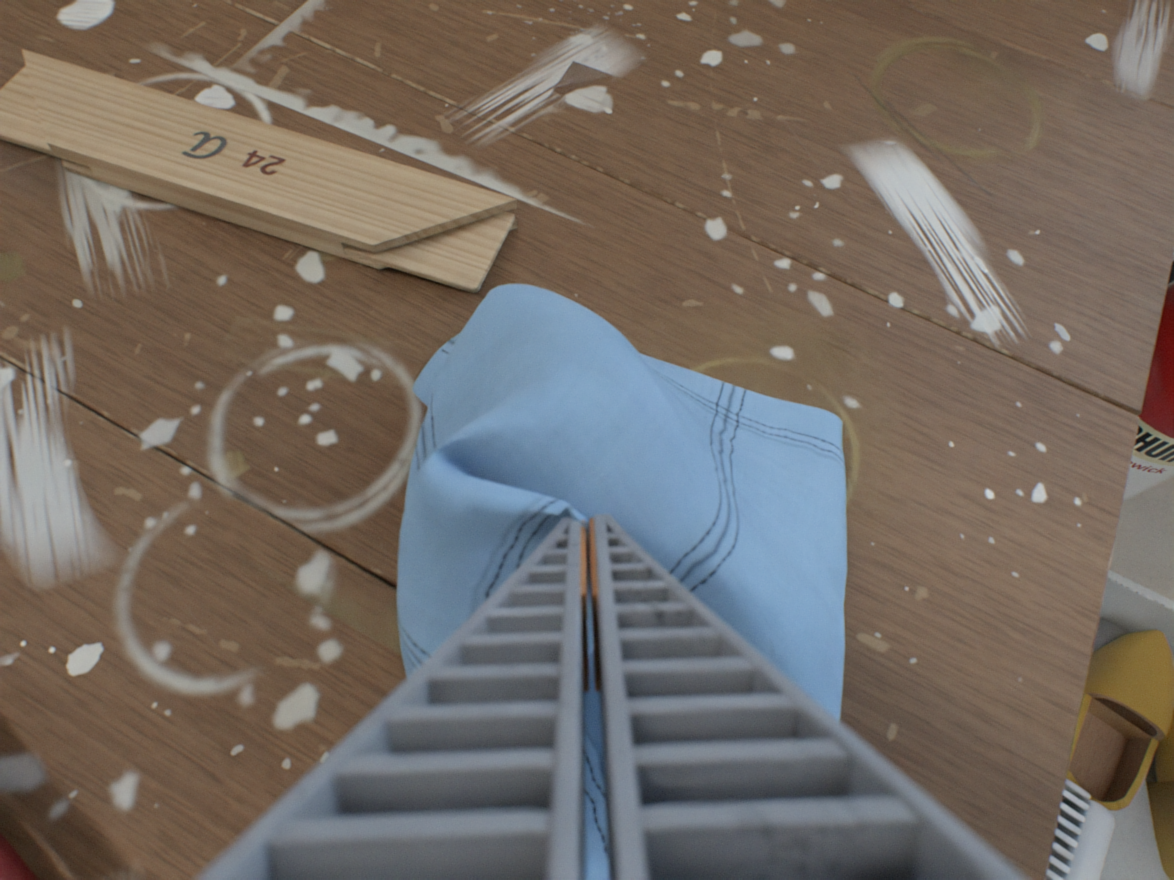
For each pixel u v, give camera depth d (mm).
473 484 173
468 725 89
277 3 391
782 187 358
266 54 373
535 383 189
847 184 362
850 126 381
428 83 372
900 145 377
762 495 253
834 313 326
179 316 300
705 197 351
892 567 274
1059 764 247
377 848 69
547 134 362
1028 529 285
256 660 243
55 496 263
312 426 283
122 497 265
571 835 68
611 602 123
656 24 407
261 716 236
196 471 278
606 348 201
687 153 364
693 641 110
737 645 106
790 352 314
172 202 321
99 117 321
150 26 376
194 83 360
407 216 309
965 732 249
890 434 300
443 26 393
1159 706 1033
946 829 67
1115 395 317
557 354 199
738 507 224
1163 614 1106
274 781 228
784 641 208
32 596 247
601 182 351
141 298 303
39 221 316
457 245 316
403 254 311
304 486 271
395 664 246
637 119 372
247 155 318
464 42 388
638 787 80
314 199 309
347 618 251
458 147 354
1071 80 412
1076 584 276
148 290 305
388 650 248
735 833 69
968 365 318
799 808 71
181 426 279
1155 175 381
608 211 343
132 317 298
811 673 214
